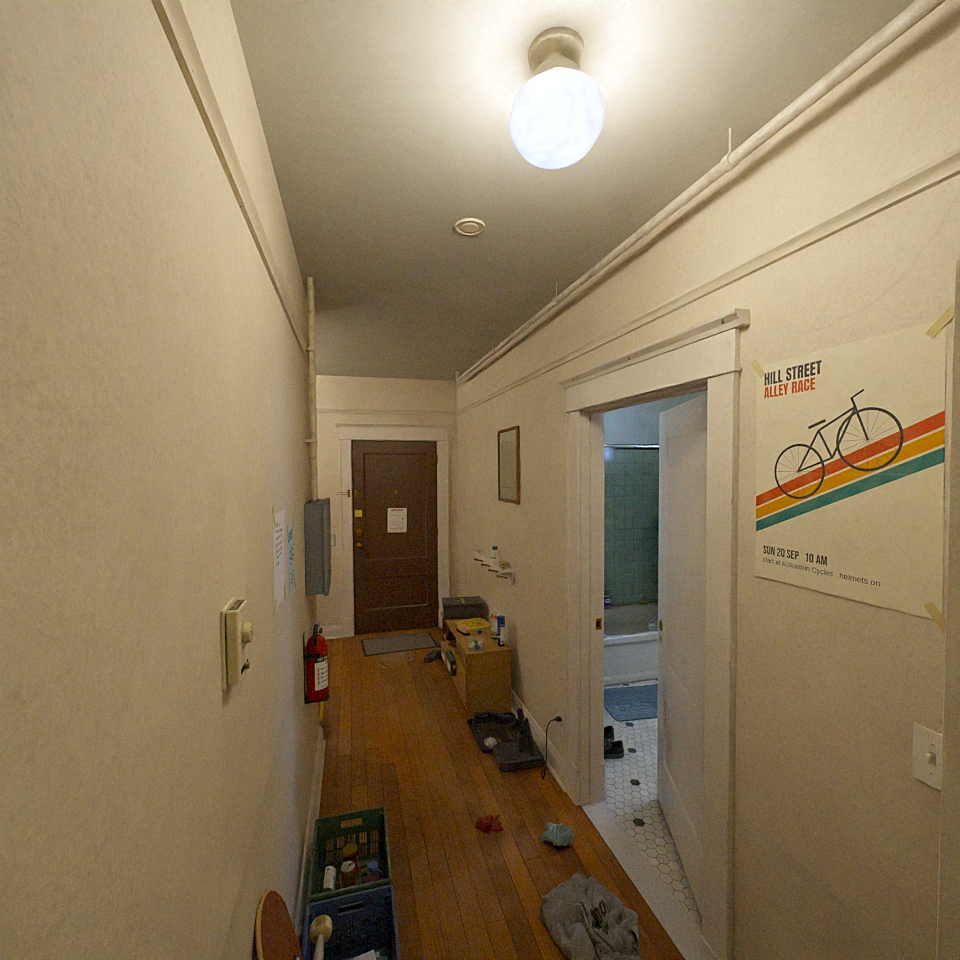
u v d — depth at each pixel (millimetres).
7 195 318
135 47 516
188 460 664
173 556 603
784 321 1274
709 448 1521
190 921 643
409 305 2746
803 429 1223
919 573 978
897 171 1007
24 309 332
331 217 1771
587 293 2319
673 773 2263
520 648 3327
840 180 1124
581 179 1545
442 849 2198
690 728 1979
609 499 4611
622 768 2773
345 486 4904
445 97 1198
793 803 1269
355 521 4961
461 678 3458
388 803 2501
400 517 5094
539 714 3003
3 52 316
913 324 983
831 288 1149
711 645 1525
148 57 550
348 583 4942
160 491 565
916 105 972
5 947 305
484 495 4165
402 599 5127
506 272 2285
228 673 819
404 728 3215
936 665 953
